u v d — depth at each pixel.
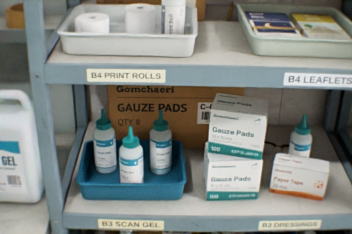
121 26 1.128
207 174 1.151
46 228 1.124
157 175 1.253
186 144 1.372
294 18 1.153
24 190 1.169
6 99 1.177
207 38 1.084
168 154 1.234
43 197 1.226
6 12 1.219
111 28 1.115
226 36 1.100
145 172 1.263
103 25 0.985
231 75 0.950
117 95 1.293
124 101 1.303
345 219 1.128
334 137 1.452
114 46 0.966
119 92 1.289
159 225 1.124
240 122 1.095
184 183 1.147
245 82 0.957
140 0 1.147
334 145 1.411
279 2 1.330
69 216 1.110
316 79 0.955
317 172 1.144
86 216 1.110
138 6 1.072
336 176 1.270
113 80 0.951
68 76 0.946
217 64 0.955
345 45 0.986
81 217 1.112
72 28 1.053
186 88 1.293
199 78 0.952
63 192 1.188
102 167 1.241
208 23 1.178
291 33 1.051
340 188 1.223
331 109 1.453
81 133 1.437
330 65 0.972
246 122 1.092
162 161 1.234
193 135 1.360
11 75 1.411
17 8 1.260
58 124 1.490
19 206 1.189
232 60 0.976
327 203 1.169
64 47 0.972
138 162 1.147
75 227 1.126
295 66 0.960
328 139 1.437
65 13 1.327
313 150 1.382
